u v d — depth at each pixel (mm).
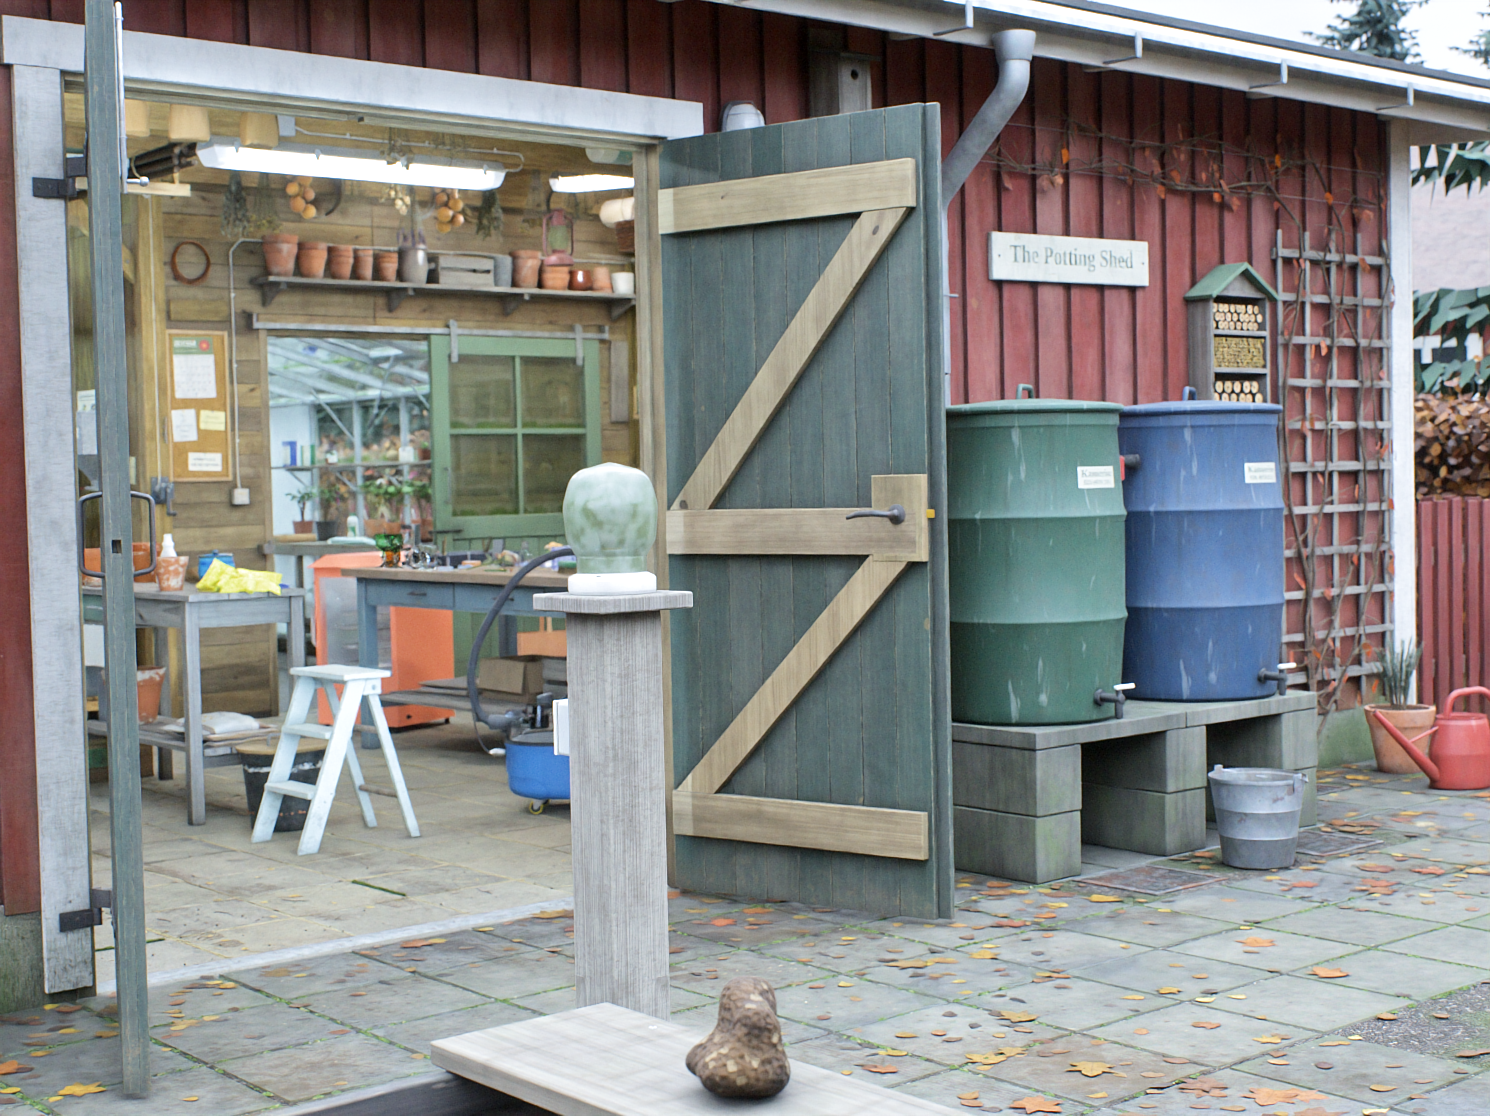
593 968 2659
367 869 6247
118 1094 3969
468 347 11066
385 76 5169
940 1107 1807
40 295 4618
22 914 4646
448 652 9945
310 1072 4091
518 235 11324
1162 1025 4295
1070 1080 3922
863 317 5311
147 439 9877
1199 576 6346
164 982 4870
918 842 5255
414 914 5577
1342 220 7865
